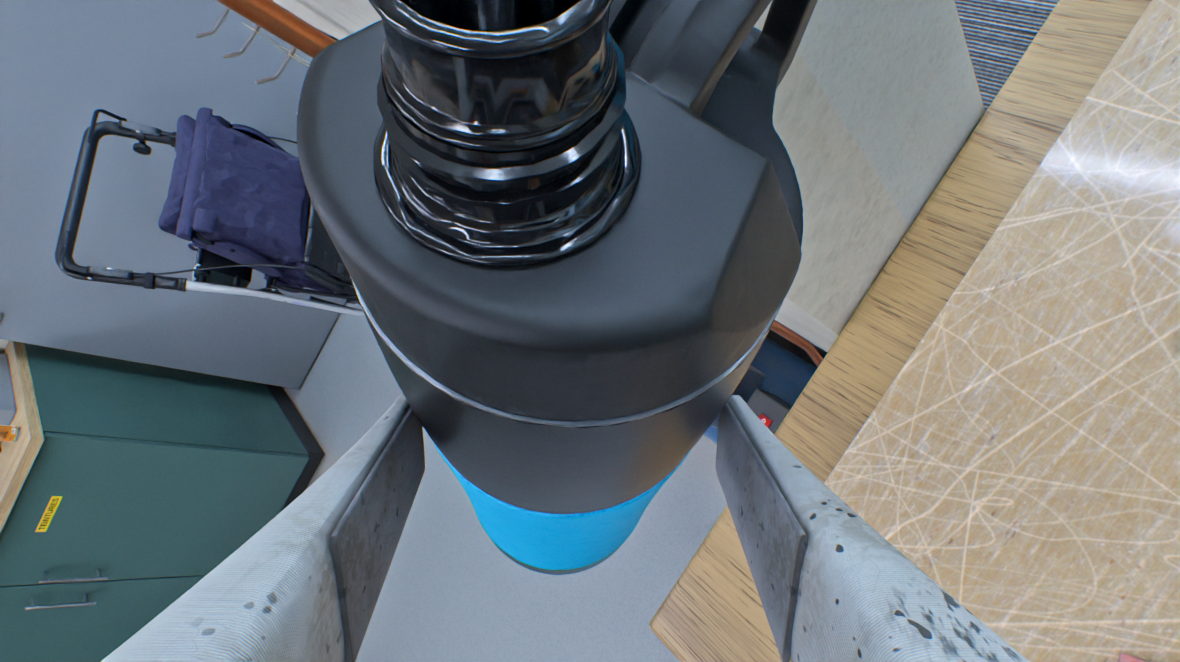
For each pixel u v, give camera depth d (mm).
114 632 2133
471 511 1895
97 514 1908
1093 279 323
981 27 1350
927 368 358
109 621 2102
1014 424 329
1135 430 301
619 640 1525
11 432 1714
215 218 1513
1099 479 304
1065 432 316
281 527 89
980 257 355
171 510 2052
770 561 104
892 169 340
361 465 107
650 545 1533
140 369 2222
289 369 2507
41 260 1846
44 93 1675
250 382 2544
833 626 82
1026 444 324
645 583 1518
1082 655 294
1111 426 306
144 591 2130
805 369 1198
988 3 1352
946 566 332
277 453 2212
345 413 2370
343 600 93
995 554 321
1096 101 339
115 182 1864
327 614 88
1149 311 307
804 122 270
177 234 1479
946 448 344
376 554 107
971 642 70
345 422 2358
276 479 2246
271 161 1653
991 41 1332
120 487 1913
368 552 103
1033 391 327
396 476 119
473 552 1855
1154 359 302
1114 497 300
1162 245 310
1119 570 293
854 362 383
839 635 80
